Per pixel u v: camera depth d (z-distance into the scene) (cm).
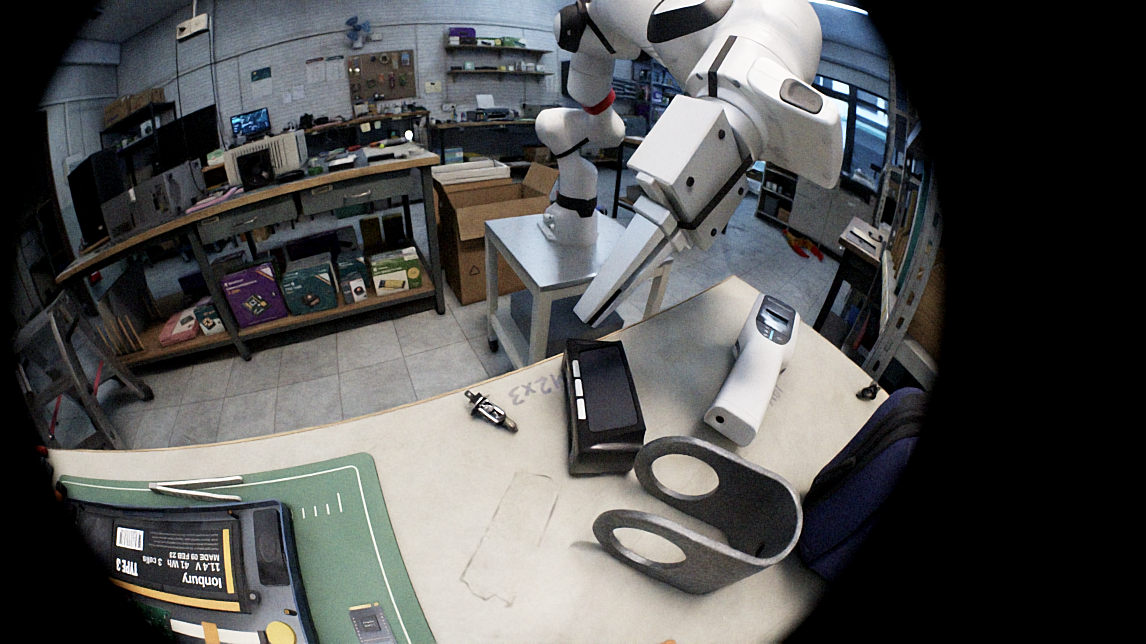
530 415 25.0
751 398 16.6
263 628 7.8
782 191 265.5
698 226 17.7
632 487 18.3
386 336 150.7
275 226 306.6
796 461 15.1
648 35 22.2
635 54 48.6
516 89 385.2
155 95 184.9
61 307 45.1
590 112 71.5
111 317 97.8
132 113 166.1
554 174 157.6
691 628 7.8
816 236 213.6
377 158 124.5
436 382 125.4
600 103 68.1
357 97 316.3
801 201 223.9
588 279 77.8
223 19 203.2
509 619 11.3
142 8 107.5
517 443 22.8
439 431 24.0
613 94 68.2
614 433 18.9
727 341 29.6
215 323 122.9
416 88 342.1
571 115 76.0
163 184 83.0
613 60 58.0
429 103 357.0
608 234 99.5
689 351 29.3
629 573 12.8
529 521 17.2
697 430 21.2
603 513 13.3
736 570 7.3
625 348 30.9
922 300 11.2
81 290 144.2
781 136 12.9
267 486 18.0
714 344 29.6
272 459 20.5
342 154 159.3
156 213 85.9
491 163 207.7
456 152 360.2
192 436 90.1
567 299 115.2
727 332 30.9
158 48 174.7
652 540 14.4
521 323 114.0
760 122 13.4
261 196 102.9
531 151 392.9
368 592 12.5
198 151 125.6
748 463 11.4
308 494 18.2
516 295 119.0
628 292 20.4
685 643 7.0
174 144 117.0
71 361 43.3
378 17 281.0
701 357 28.3
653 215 17.6
